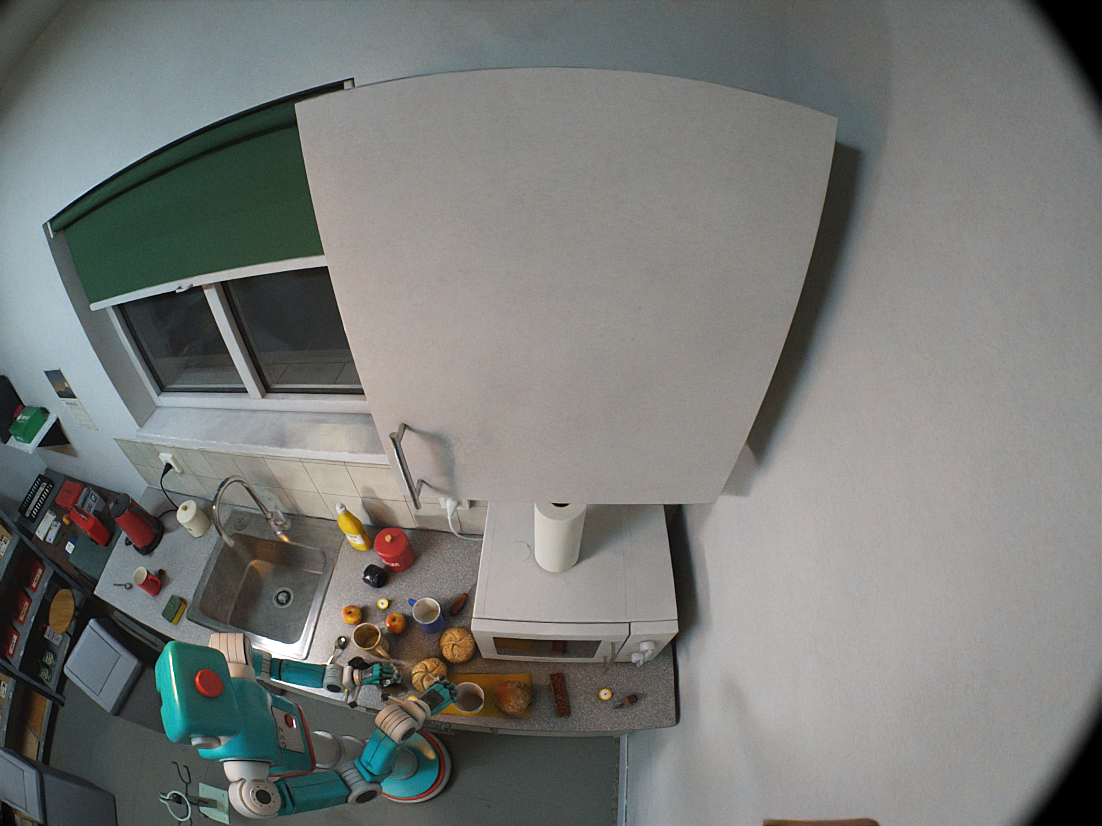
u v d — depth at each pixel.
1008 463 0.173
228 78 0.490
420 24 0.463
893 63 0.216
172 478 1.391
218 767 1.229
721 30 0.423
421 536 1.346
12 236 0.611
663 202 0.376
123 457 1.376
